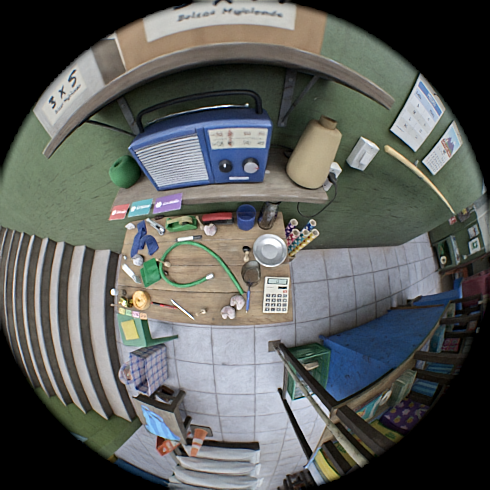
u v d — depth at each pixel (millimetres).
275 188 291
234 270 595
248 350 1089
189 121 159
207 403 855
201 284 576
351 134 244
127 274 584
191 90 168
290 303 547
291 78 136
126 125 201
